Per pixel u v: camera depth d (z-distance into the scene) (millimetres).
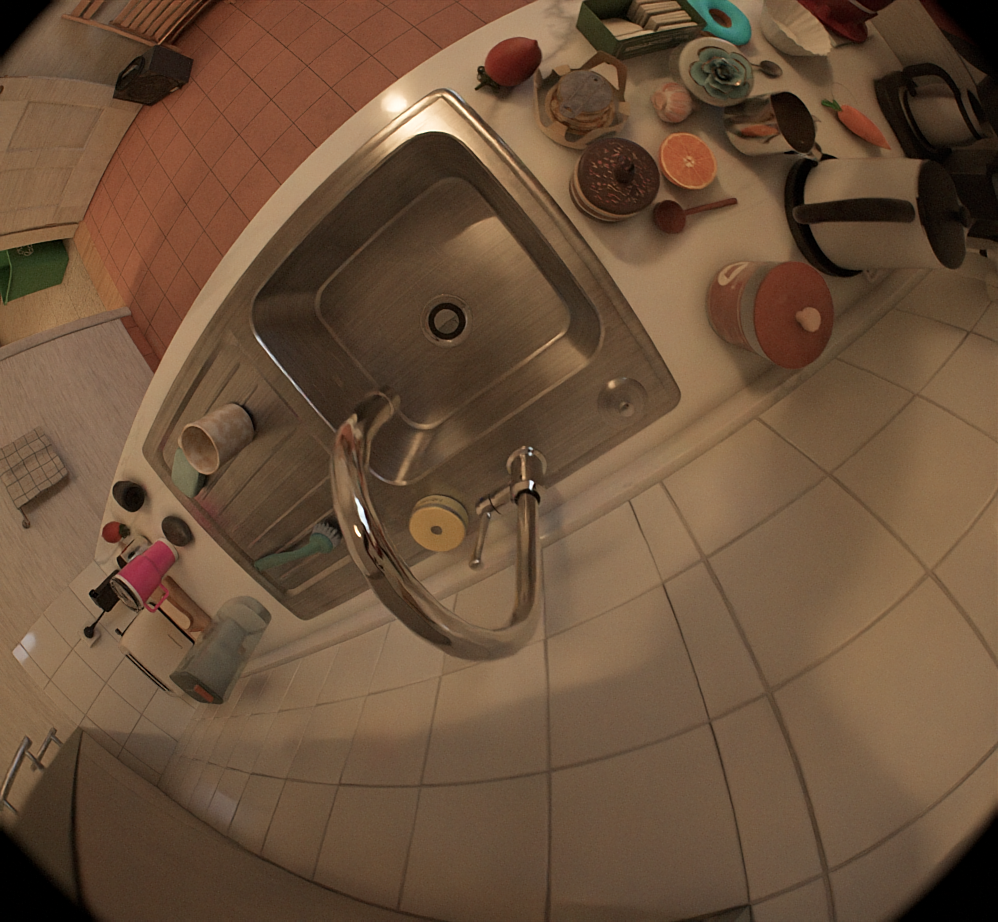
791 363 319
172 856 57
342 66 896
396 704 419
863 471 247
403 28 823
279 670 711
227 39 740
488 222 537
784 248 368
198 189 1092
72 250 1141
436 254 562
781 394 403
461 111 334
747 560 287
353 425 221
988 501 116
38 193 599
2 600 375
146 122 883
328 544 565
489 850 190
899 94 162
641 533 413
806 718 148
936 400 207
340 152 360
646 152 288
